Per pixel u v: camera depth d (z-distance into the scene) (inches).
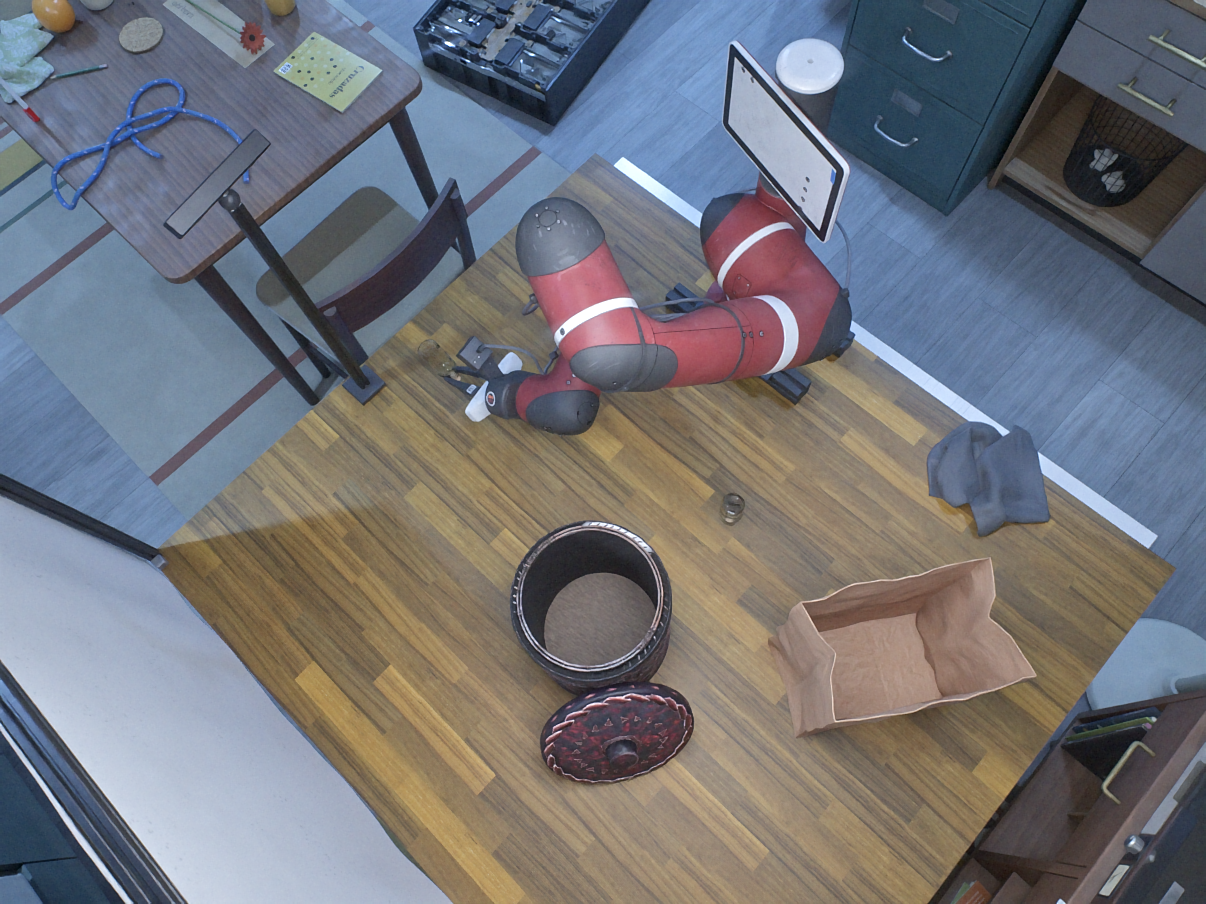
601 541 53.06
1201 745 54.00
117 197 74.12
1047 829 72.25
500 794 56.12
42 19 78.94
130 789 33.14
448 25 110.83
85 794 28.48
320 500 64.19
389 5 120.30
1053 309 97.35
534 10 110.40
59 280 107.17
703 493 62.48
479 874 54.54
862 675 57.21
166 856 31.46
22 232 110.12
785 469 62.73
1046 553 59.40
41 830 78.75
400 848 81.63
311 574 62.20
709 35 114.75
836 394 64.57
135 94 77.52
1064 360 95.08
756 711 56.92
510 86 110.17
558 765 52.87
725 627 58.98
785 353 46.04
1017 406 93.53
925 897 52.55
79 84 78.92
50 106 78.20
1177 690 78.64
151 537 94.54
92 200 74.16
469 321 68.81
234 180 45.07
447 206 70.47
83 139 76.61
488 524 62.69
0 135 116.02
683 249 69.92
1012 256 100.08
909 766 55.17
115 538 58.55
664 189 72.26
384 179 109.59
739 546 60.92
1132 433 91.65
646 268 69.51
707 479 62.84
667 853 54.27
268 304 82.71
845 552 60.29
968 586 48.96
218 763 42.04
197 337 103.03
